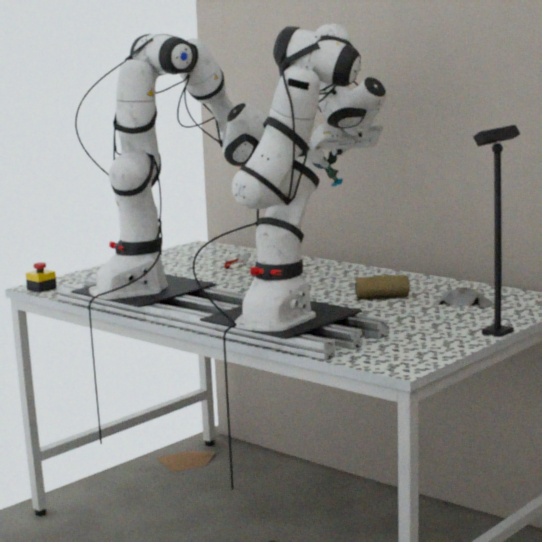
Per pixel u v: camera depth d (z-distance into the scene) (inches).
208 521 145.89
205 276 144.68
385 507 147.59
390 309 126.31
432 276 139.74
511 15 128.35
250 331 114.48
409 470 105.46
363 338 116.35
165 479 159.41
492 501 143.27
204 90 131.68
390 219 145.98
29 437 146.14
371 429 154.83
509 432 139.62
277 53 112.72
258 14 154.27
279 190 113.43
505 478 141.26
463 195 137.79
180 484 157.57
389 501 149.30
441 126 137.99
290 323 114.67
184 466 163.60
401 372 105.54
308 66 111.37
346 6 144.03
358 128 131.08
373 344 114.24
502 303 126.58
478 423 142.59
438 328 118.51
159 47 126.03
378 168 145.71
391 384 104.45
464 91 134.77
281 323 114.62
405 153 142.41
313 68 111.37
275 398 166.11
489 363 113.34
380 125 134.91
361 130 131.47
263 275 115.88
